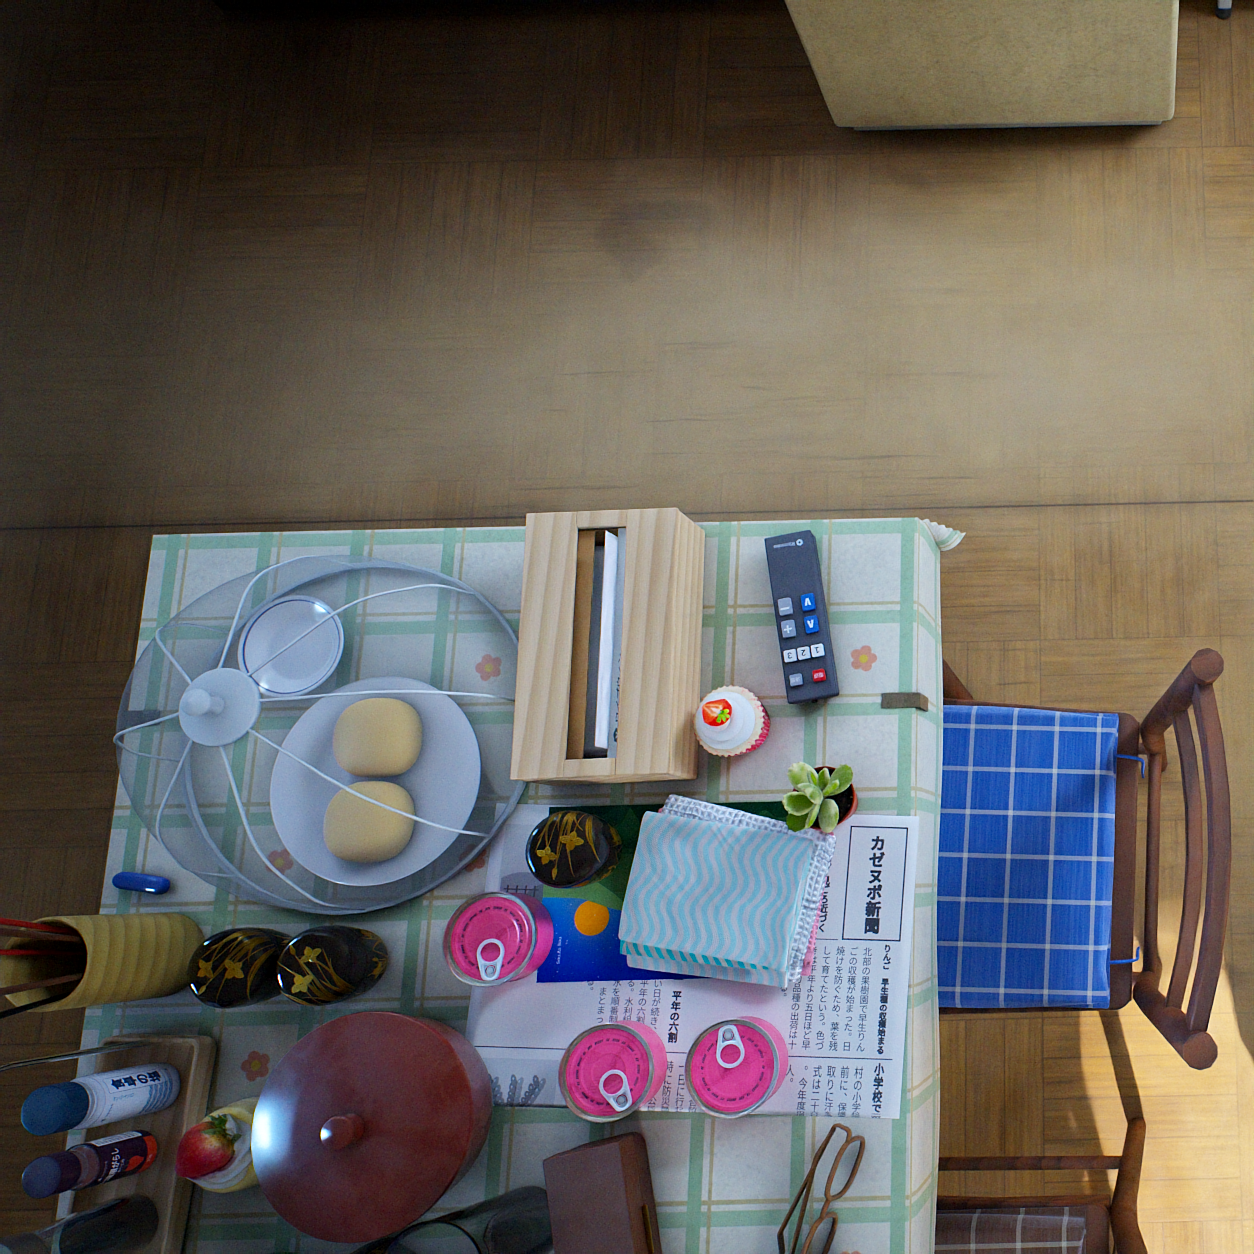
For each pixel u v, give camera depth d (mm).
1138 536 1830
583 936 991
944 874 1242
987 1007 1231
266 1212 950
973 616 1805
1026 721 1274
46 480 1842
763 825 990
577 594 990
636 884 978
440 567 1053
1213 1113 1668
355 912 988
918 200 1939
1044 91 1814
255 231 1925
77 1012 1690
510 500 1838
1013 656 1793
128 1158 921
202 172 1945
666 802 996
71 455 1850
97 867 1729
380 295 1904
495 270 1913
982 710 1280
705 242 1924
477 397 1871
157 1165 950
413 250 1919
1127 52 1733
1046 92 1817
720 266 1915
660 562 986
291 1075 902
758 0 2010
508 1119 964
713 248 1922
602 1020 978
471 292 1905
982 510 1837
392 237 1924
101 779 1753
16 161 1948
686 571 1010
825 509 1837
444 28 1998
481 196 1938
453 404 1869
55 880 1725
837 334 1893
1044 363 1885
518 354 1885
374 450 1853
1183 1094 1673
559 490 1842
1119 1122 1665
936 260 1919
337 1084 895
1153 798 1470
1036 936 1230
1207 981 903
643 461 1851
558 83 1979
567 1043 975
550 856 938
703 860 980
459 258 1917
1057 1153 1657
